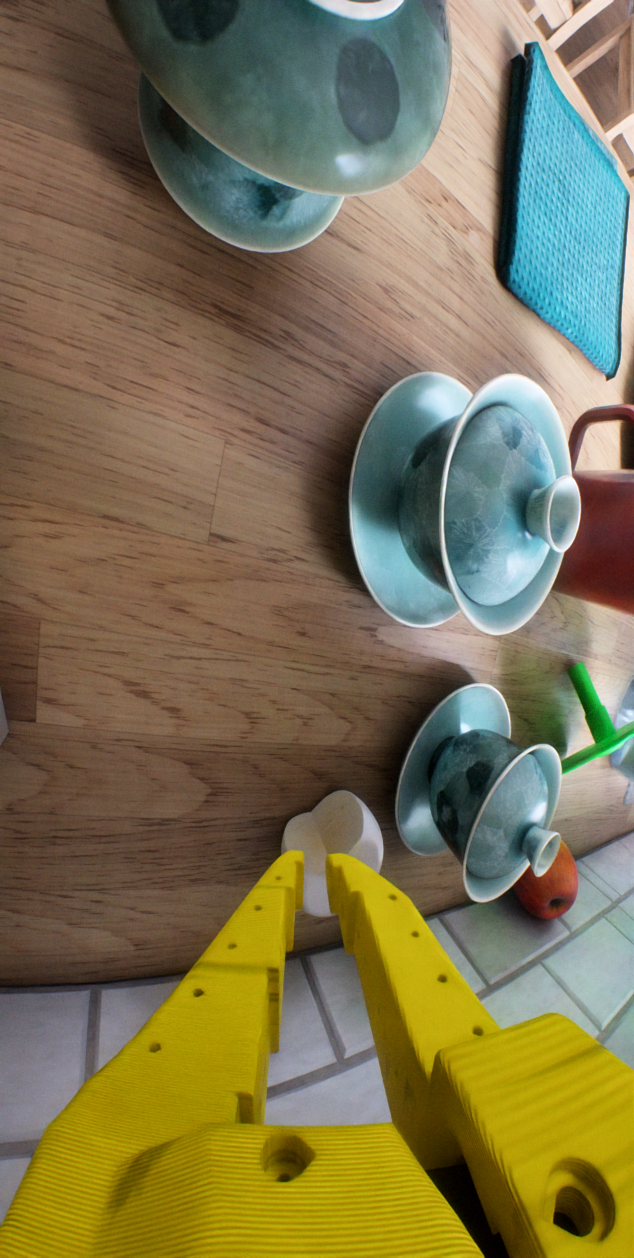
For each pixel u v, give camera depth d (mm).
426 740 262
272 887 75
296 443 185
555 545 140
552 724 357
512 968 291
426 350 206
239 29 61
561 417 270
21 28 89
